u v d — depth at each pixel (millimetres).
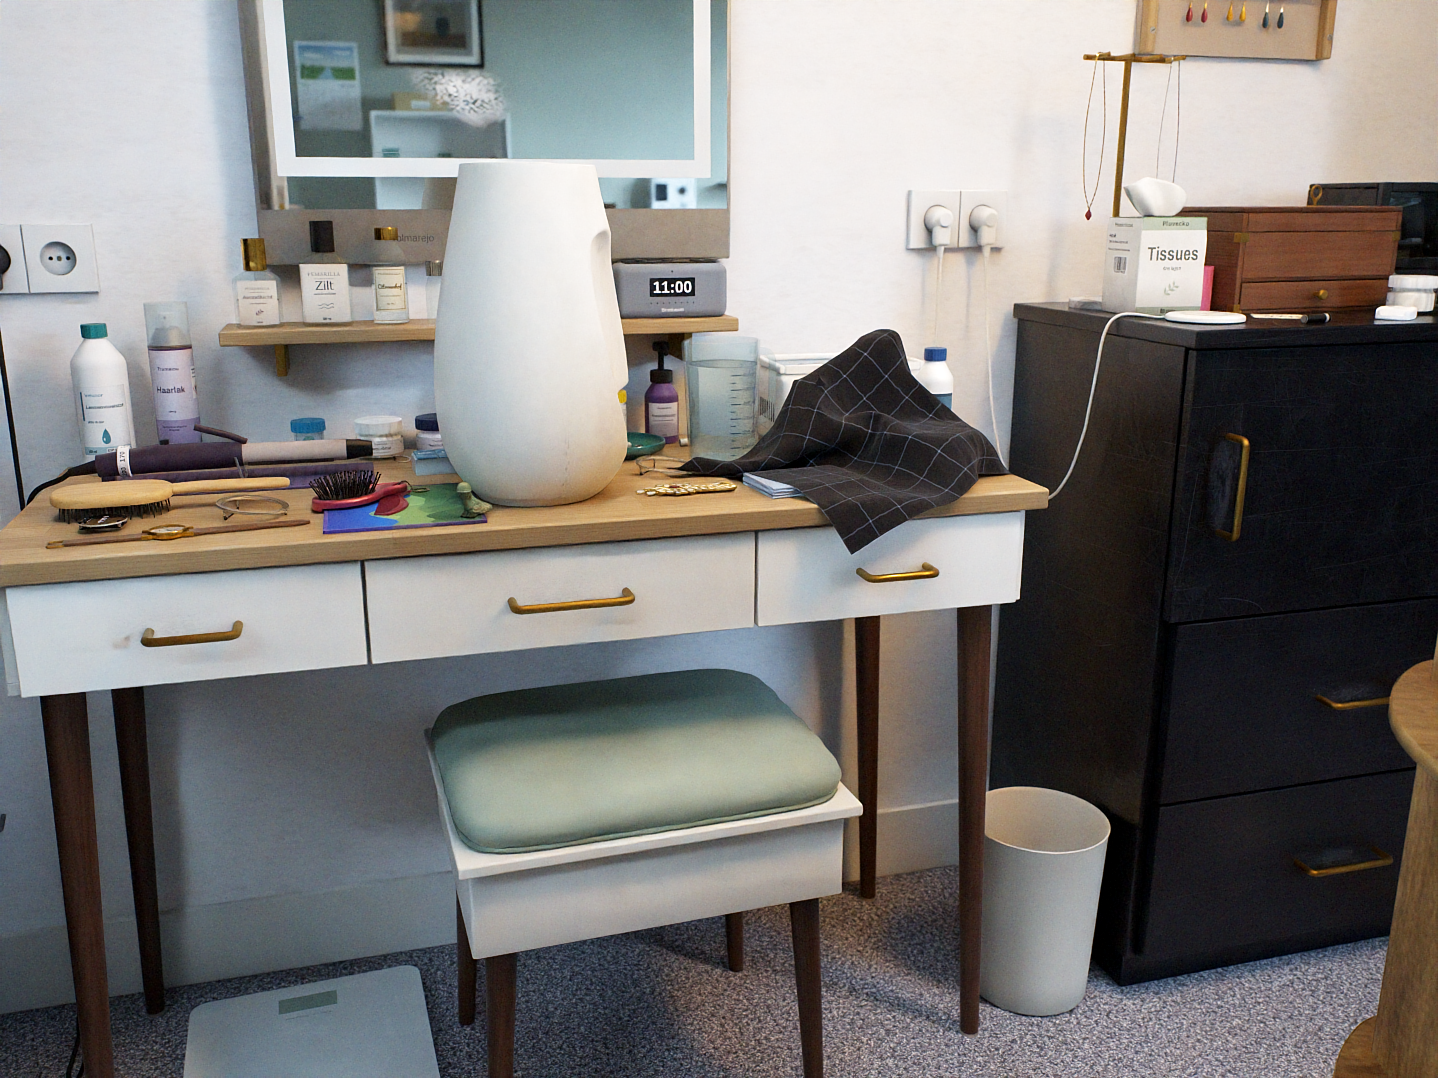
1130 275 1604
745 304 1733
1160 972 1750
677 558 1315
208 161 1504
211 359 1561
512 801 1278
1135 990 1731
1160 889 1646
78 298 1503
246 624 1208
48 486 1392
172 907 1723
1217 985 1742
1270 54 1845
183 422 1491
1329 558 1585
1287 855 1693
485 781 1319
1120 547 1625
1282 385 1500
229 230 1530
